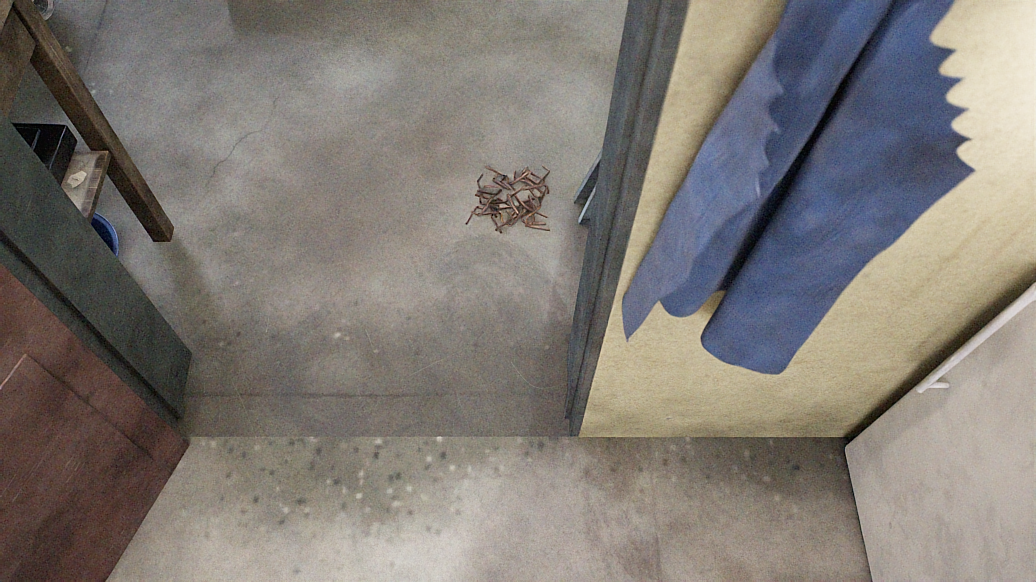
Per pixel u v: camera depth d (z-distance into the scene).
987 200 1.011
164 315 1.915
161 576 1.627
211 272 1.974
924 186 0.815
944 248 1.108
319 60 2.321
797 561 1.657
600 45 2.364
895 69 0.699
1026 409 1.129
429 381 1.841
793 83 0.750
